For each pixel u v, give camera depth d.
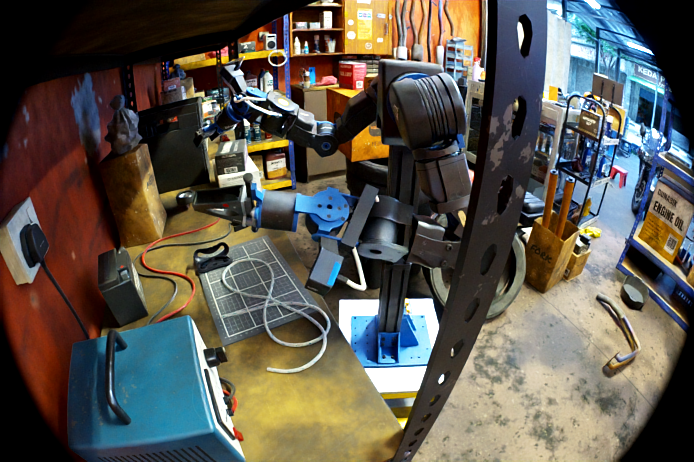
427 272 1.604
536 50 0.104
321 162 2.963
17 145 0.252
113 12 0.245
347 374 0.444
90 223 0.559
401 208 0.473
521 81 0.109
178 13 0.412
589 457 0.796
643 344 1.230
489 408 1.153
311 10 2.499
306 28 2.385
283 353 0.475
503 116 0.115
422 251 0.454
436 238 0.456
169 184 0.963
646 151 2.242
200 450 0.249
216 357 0.356
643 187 2.466
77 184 0.503
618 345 1.286
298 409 0.392
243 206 0.428
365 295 1.796
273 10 0.473
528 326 1.530
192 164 0.965
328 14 2.382
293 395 0.411
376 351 0.908
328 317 0.541
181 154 0.932
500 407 1.148
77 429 0.193
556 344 1.395
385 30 2.593
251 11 0.574
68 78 0.419
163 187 0.958
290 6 0.386
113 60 0.708
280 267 0.647
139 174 0.636
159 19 0.413
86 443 0.184
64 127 0.430
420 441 0.316
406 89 0.398
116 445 0.198
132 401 0.248
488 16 0.126
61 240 0.403
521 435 1.005
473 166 3.491
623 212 2.687
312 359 0.467
